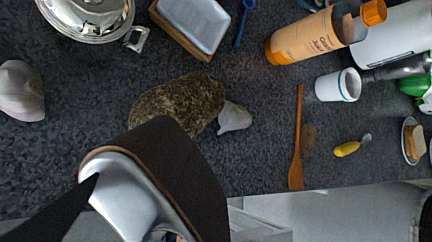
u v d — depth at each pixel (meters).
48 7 0.243
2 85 0.260
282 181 0.556
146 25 0.405
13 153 0.300
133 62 0.389
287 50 0.502
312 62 0.648
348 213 1.040
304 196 1.239
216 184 0.189
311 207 1.180
